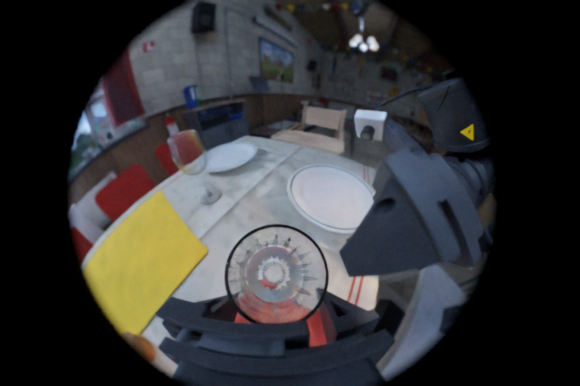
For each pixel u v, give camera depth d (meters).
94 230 0.383
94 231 0.378
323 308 0.069
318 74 4.524
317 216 0.257
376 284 0.158
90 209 0.423
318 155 0.507
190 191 0.334
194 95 1.080
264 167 0.427
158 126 1.046
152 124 0.964
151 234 0.211
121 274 0.118
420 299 0.180
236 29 1.022
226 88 1.649
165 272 0.158
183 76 0.979
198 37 0.741
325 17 1.393
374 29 1.255
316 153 0.521
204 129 1.321
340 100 5.411
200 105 1.221
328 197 0.311
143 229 0.216
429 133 1.634
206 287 0.158
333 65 3.975
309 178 0.368
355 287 0.161
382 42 1.719
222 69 1.376
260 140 0.635
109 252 0.138
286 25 1.619
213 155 0.493
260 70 1.994
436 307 0.133
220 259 0.199
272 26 1.347
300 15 1.456
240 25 1.004
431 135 1.536
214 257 0.201
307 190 0.329
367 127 0.110
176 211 0.274
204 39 0.824
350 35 2.021
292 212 0.285
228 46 1.170
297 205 0.273
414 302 0.194
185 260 0.185
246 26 1.086
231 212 0.282
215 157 0.479
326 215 0.268
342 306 0.063
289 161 0.461
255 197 0.320
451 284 0.156
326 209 0.281
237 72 1.627
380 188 0.052
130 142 0.797
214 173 0.404
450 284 0.159
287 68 2.642
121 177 0.357
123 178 0.368
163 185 0.357
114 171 0.706
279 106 3.217
